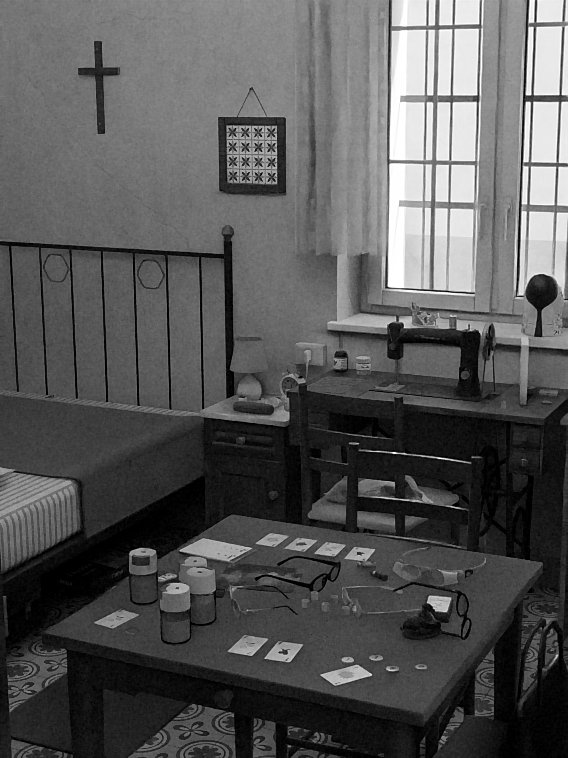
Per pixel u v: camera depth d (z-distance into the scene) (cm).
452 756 263.8
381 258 497.7
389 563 290.2
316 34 450.8
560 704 252.6
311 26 469.2
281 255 493.4
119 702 385.3
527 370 426.6
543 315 455.7
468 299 485.7
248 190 491.2
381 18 446.5
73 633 253.9
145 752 357.4
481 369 467.6
